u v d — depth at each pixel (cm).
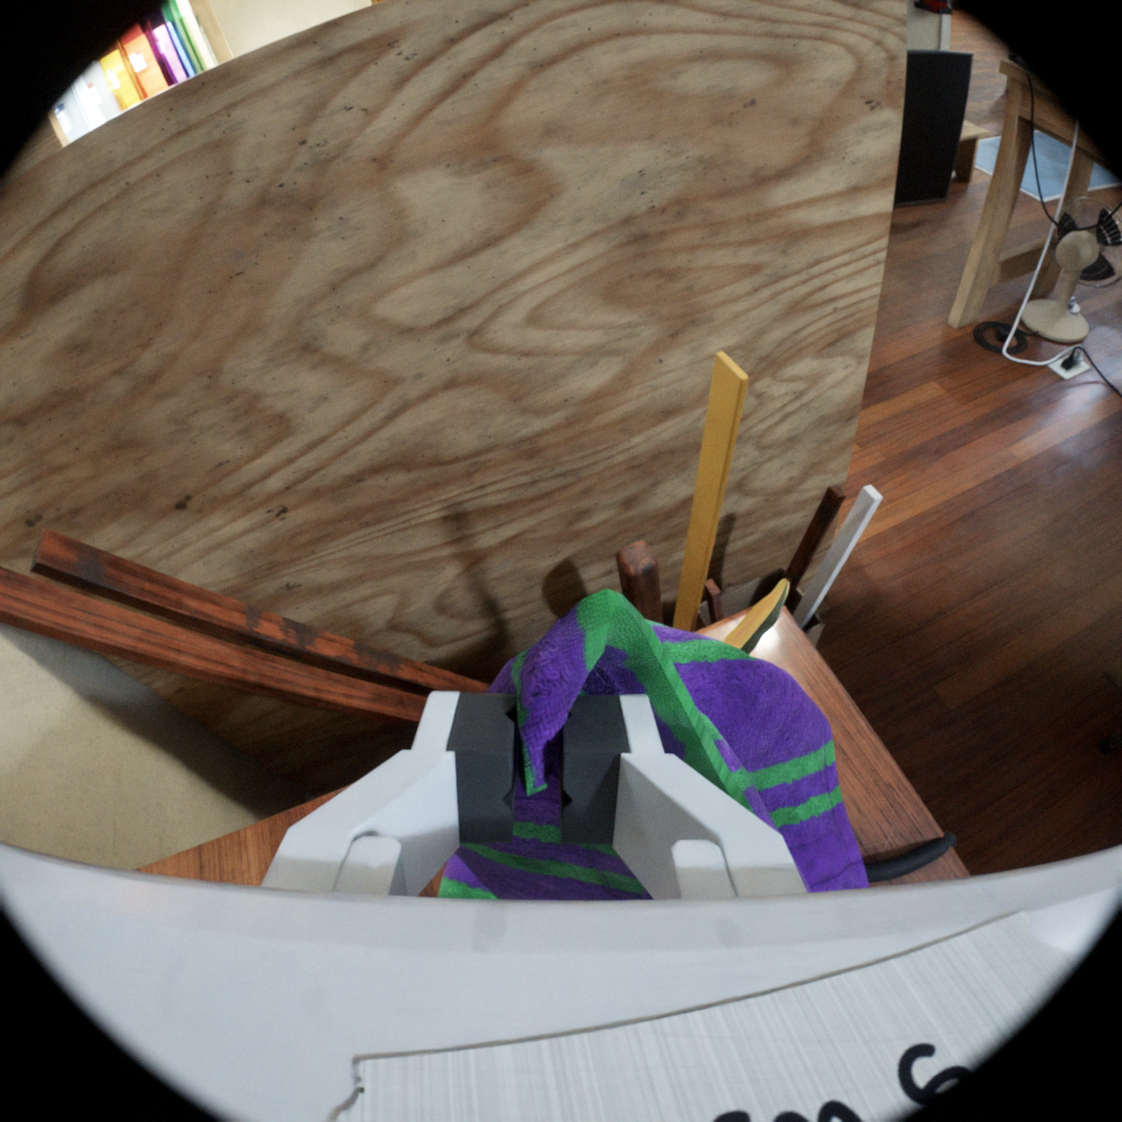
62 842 51.9
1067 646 105.0
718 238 58.1
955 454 137.0
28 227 36.5
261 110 38.2
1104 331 152.8
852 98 51.9
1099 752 92.5
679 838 7.2
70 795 55.9
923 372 155.0
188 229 41.7
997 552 119.9
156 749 73.3
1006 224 138.3
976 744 98.9
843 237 62.8
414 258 49.6
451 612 82.8
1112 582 110.1
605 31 42.1
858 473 139.0
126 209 39.0
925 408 147.2
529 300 55.9
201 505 58.0
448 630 85.2
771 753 27.9
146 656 36.7
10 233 36.1
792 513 95.8
